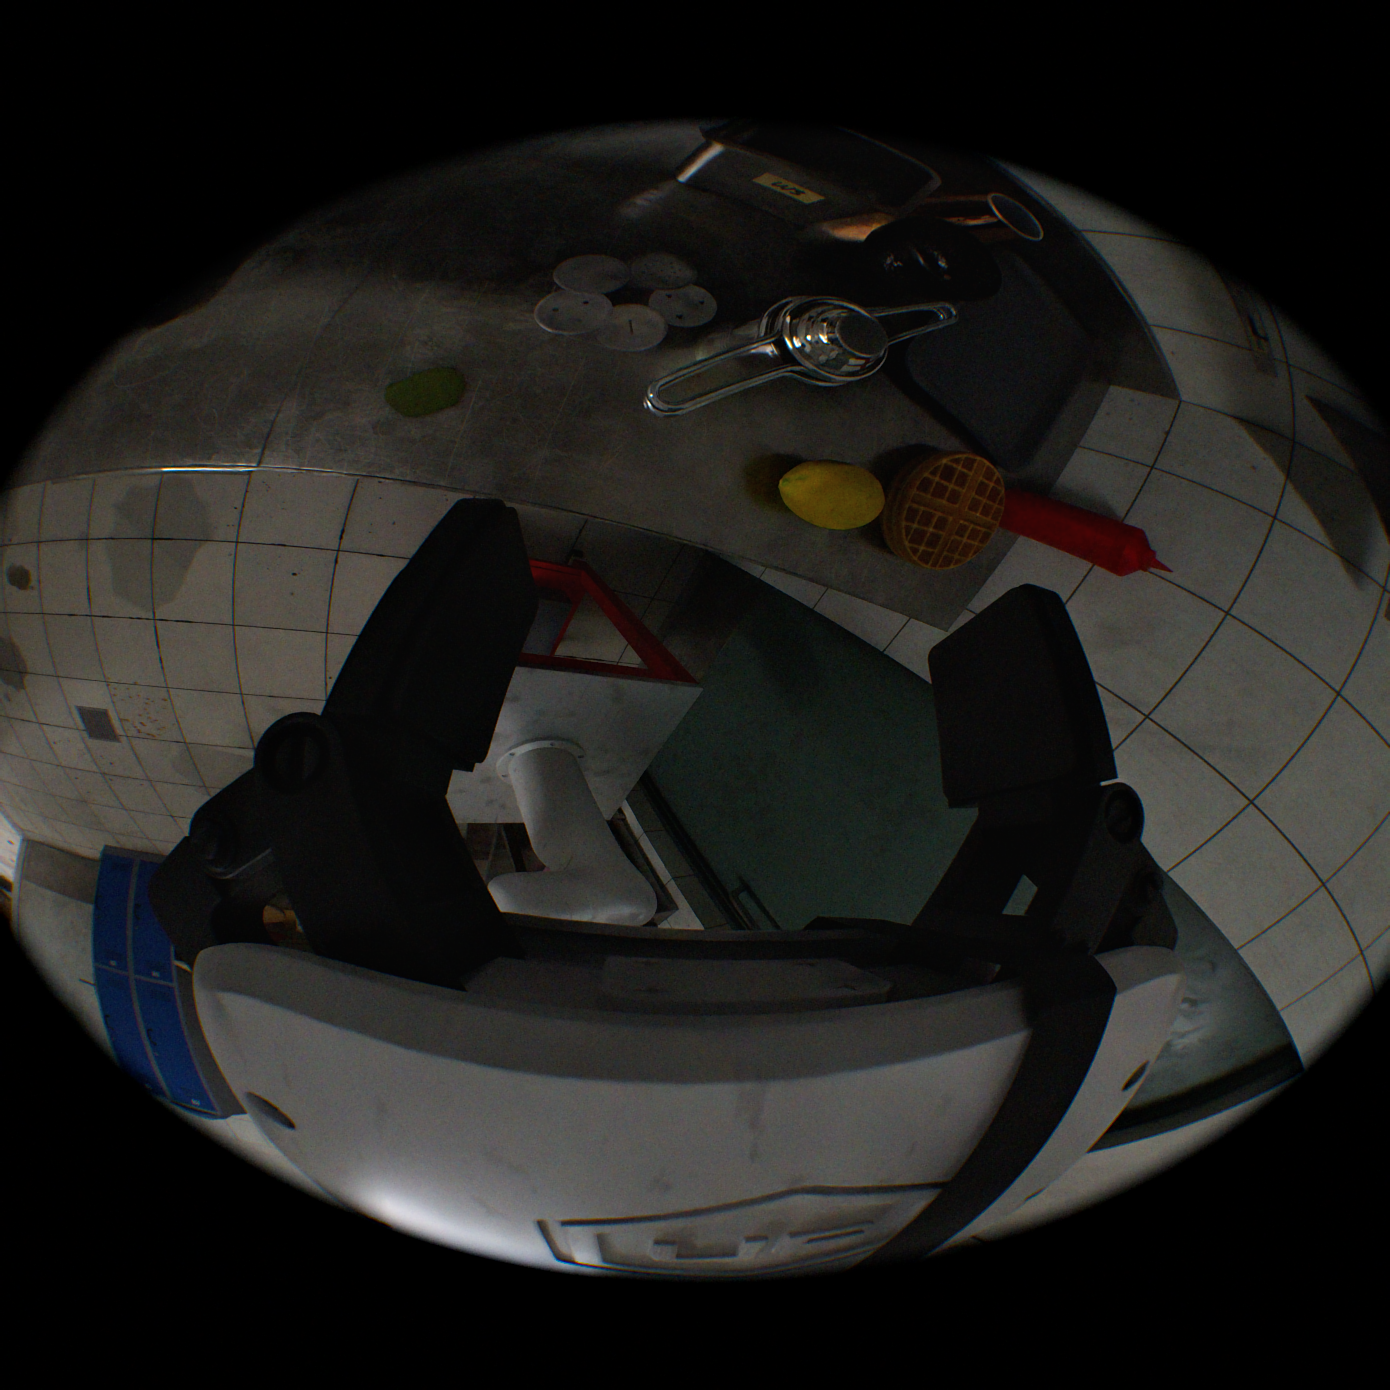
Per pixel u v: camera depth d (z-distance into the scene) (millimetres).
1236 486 259
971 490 390
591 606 1312
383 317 119
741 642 1200
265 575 771
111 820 755
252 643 866
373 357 144
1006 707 61
